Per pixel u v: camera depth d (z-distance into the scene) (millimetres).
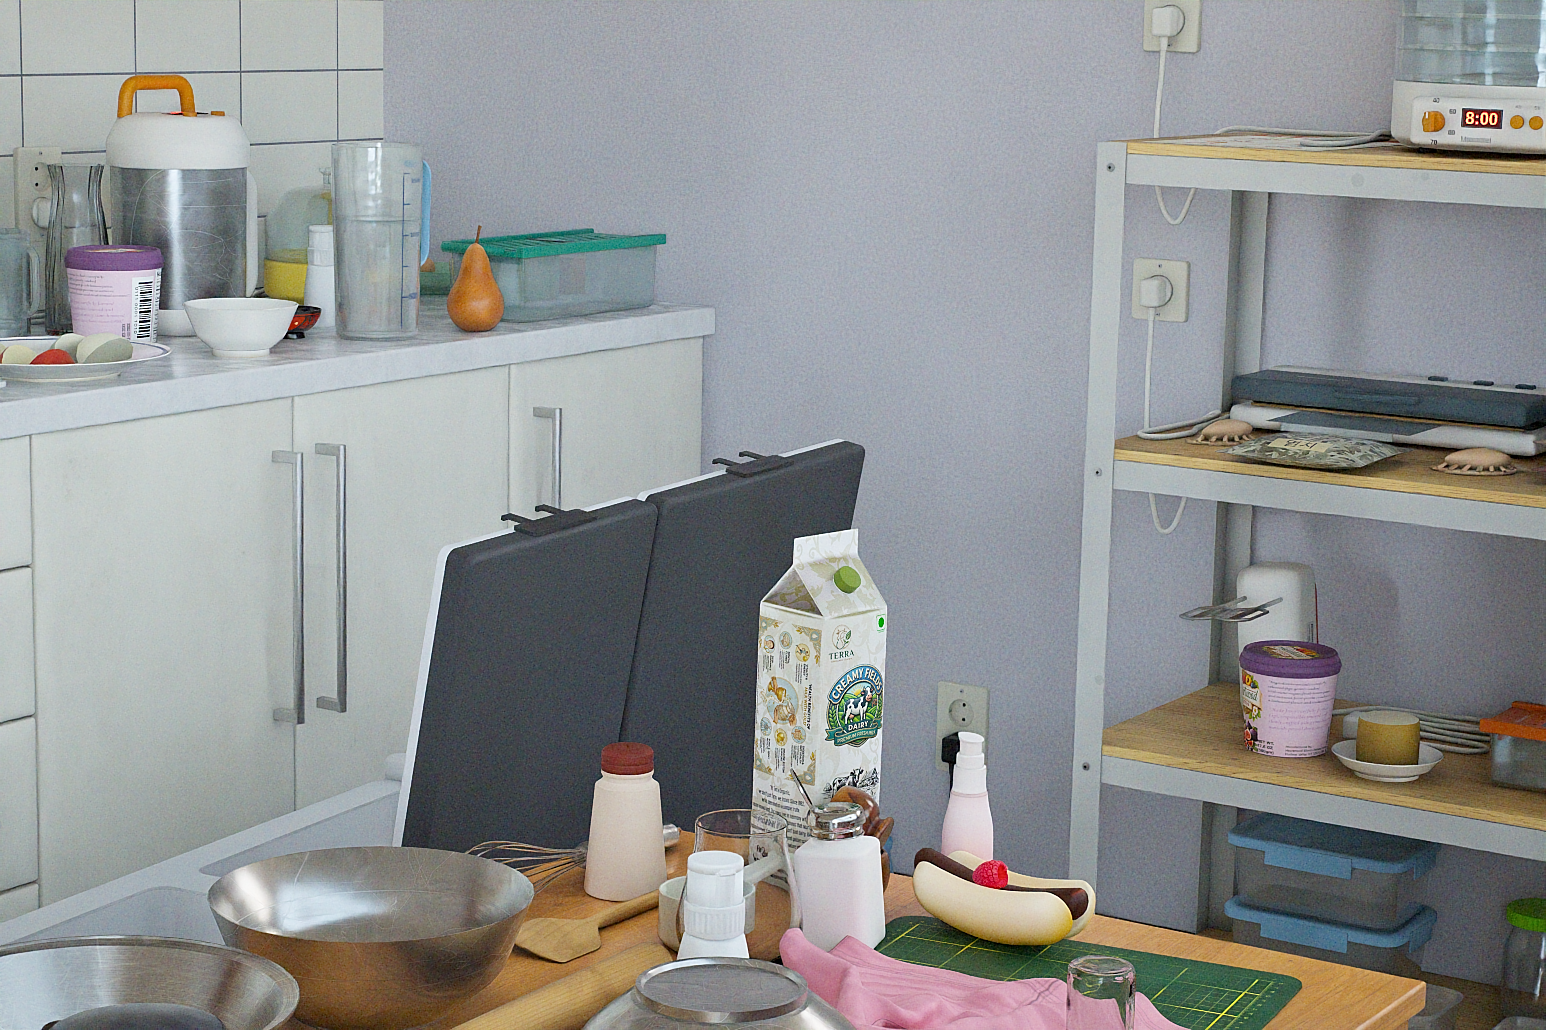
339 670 3509
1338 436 3308
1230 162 3260
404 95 4380
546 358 3812
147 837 3324
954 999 1996
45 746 3181
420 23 4346
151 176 3613
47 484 3140
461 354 3666
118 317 3479
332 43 4297
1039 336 3865
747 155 4071
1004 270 3880
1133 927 2175
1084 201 3804
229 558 3384
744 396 4125
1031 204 3846
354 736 3601
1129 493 3824
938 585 3997
